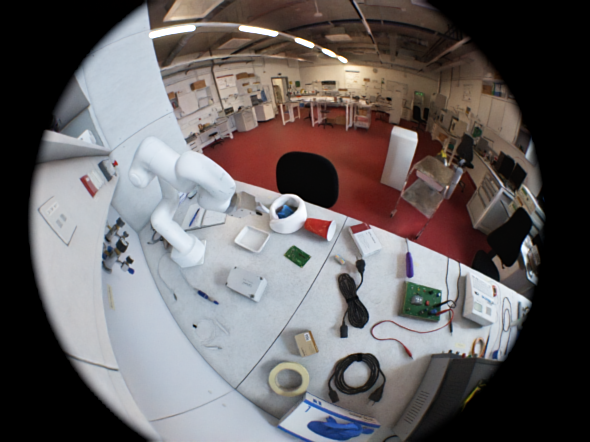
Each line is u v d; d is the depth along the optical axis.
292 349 0.343
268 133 4.558
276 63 5.311
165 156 0.268
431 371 0.153
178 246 0.507
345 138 3.526
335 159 2.767
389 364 0.246
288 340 0.363
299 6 1.098
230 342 0.367
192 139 3.977
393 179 1.895
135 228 0.773
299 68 6.676
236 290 0.436
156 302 0.400
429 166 1.068
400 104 3.795
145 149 0.231
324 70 6.129
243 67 4.230
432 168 1.041
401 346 0.272
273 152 3.347
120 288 0.251
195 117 3.957
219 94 3.971
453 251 1.138
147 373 0.108
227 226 0.705
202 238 0.677
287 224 0.585
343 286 0.445
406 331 0.298
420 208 1.224
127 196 0.665
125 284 0.291
